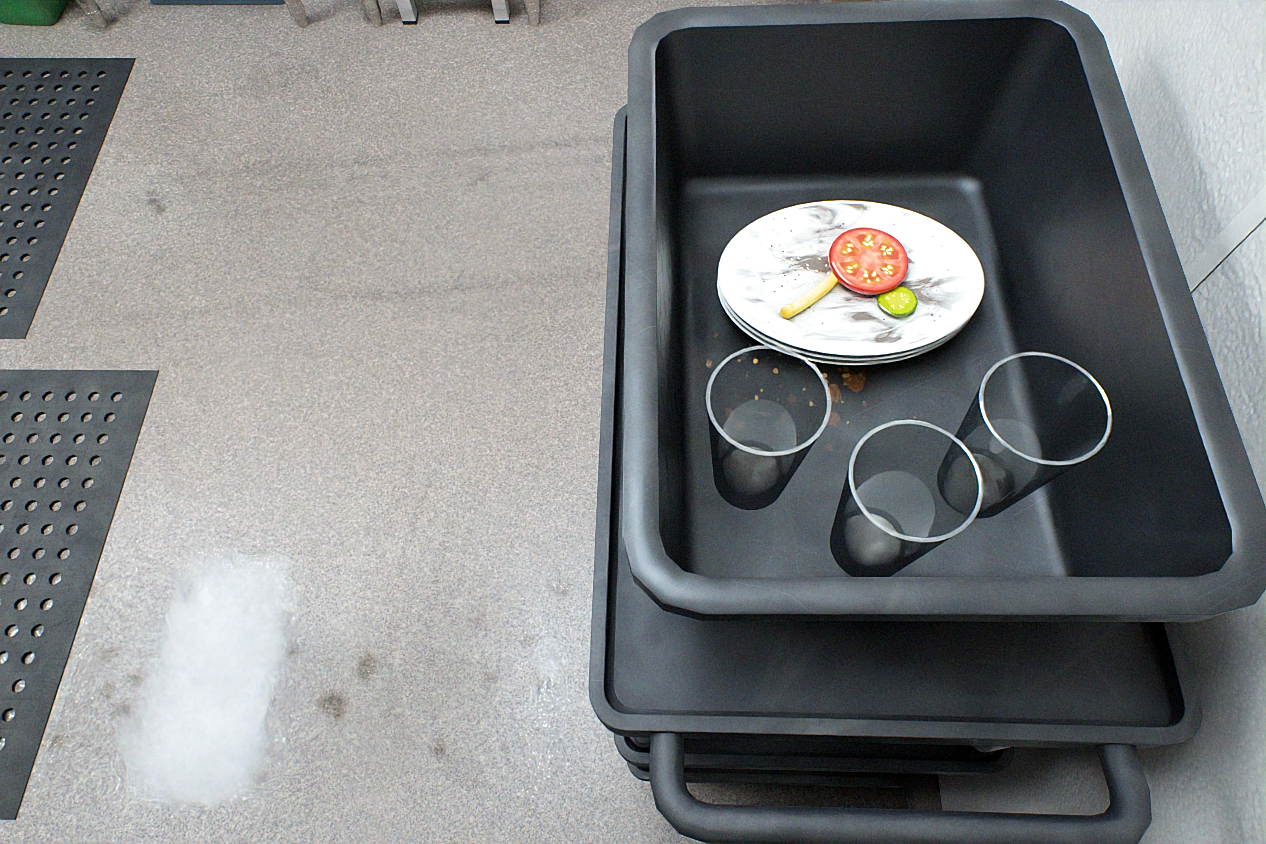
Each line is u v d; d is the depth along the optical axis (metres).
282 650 1.589
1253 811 0.627
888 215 0.792
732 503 0.712
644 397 0.563
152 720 1.541
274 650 1.589
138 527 1.707
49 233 2.038
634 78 0.694
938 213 0.839
